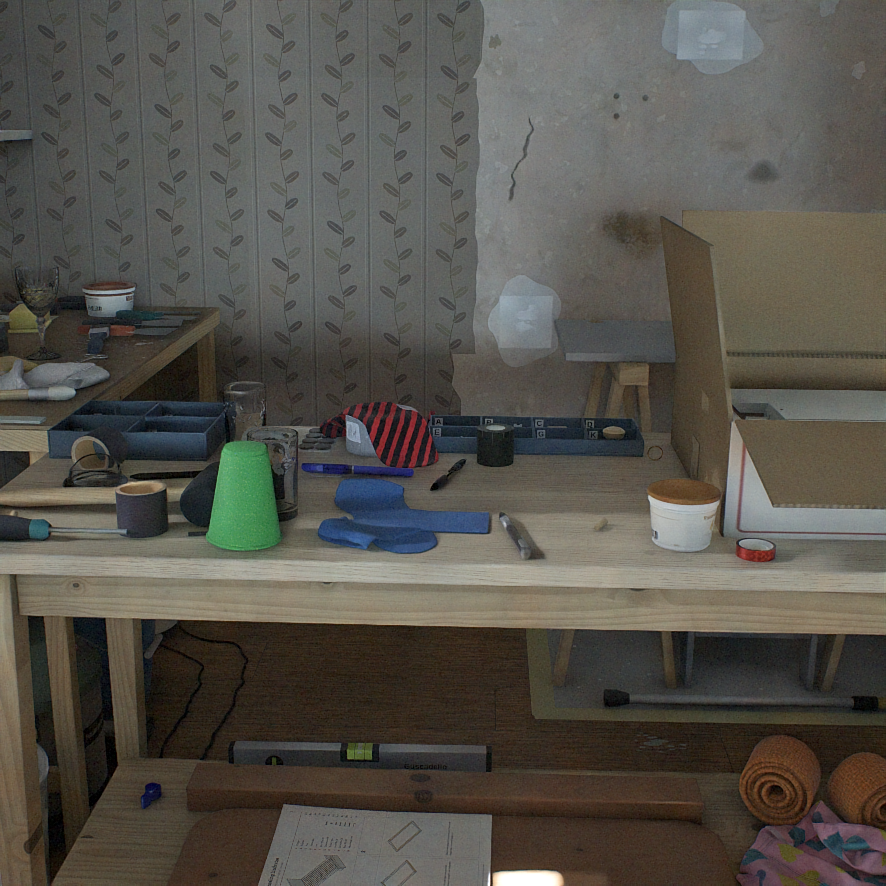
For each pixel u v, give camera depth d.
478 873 1.536
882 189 2.718
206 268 2.821
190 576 1.261
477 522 1.369
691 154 2.713
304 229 2.788
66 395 1.885
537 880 1.525
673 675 2.553
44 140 2.755
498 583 1.250
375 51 2.677
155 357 2.277
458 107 2.703
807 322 1.669
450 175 2.744
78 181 2.777
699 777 1.809
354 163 2.744
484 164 2.735
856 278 1.661
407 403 2.891
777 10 2.624
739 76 2.664
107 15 2.676
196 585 1.317
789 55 2.648
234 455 1.268
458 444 1.651
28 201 2.794
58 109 2.735
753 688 2.564
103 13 2.675
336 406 2.899
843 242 1.657
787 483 1.153
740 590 1.296
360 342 2.855
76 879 1.549
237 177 2.762
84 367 2.030
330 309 2.836
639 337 2.542
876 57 2.642
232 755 1.789
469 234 2.778
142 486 1.349
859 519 1.324
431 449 1.632
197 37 2.683
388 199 2.763
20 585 1.325
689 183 2.730
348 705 2.479
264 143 2.739
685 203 2.742
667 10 2.632
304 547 1.291
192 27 2.677
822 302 1.666
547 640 2.794
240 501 1.270
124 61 2.702
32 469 1.562
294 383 2.887
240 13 2.666
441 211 2.766
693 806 1.668
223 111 2.724
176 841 1.636
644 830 1.635
